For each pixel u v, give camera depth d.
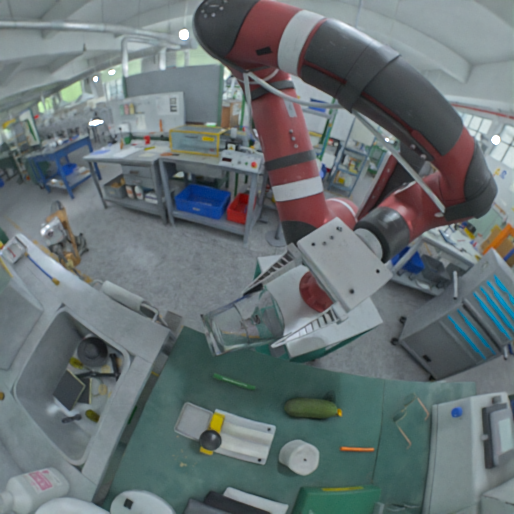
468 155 0.098
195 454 0.282
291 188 0.330
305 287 0.694
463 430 0.176
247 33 0.118
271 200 2.235
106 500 0.136
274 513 0.177
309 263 0.262
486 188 0.102
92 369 0.433
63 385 0.351
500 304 0.502
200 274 1.578
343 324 0.622
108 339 0.388
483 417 0.156
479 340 0.620
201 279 1.546
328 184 3.196
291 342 0.566
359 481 0.225
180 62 5.115
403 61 0.084
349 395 0.400
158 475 0.226
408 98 0.101
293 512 0.179
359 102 0.138
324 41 0.099
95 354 0.448
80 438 0.254
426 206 0.197
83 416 0.331
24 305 0.305
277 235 1.920
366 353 1.225
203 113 1.597
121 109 1.482
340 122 2.529
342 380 0.430
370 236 0.232
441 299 0.981
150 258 1.623
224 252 1.774
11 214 1.833
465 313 0.697
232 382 0.405
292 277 0.744
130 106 1.448
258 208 1.979
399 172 0.305
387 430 0.317
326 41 0.098
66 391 0.346
